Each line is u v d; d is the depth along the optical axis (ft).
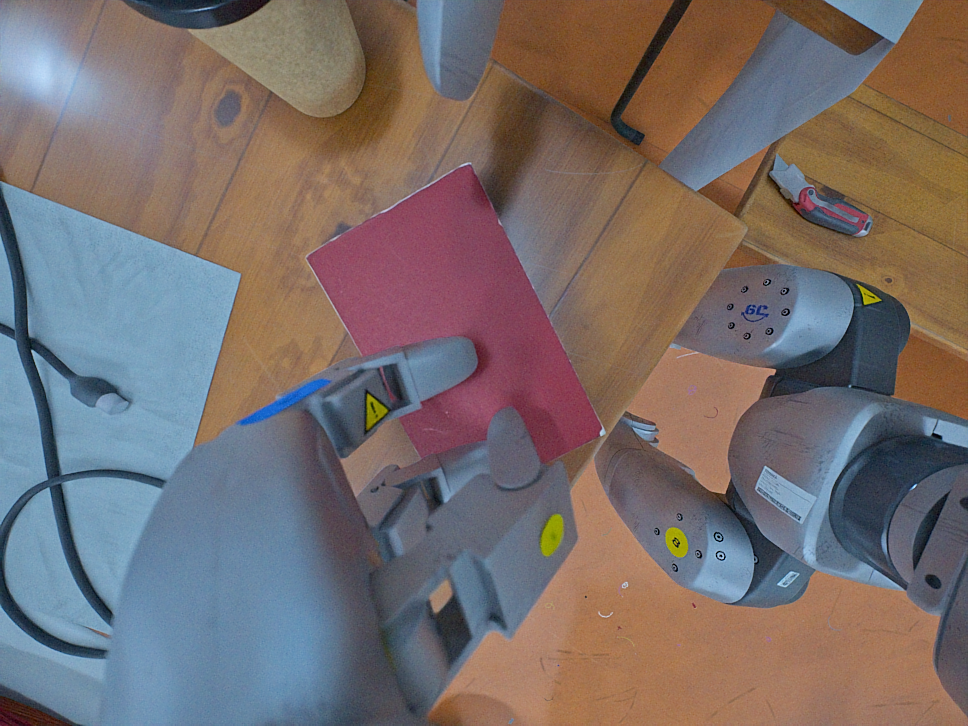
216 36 0.457
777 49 1.301
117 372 0.785
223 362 0.779
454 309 0.666
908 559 0.643
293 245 0.742
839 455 0.765
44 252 0.753
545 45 2.919
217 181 0.728
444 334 0.673
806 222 1.606
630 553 3.510
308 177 0.723
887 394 0.891
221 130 0.714
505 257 0.651
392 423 0.789
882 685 3.641
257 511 0.216
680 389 3.277
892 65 2.878
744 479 0.963
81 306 0.767
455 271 0.657
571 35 2.904
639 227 0.720
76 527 0.838
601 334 0.751
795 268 0.972
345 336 0.765
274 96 0.703
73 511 0.833
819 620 3.559
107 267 0.754
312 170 0.720
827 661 3.619
